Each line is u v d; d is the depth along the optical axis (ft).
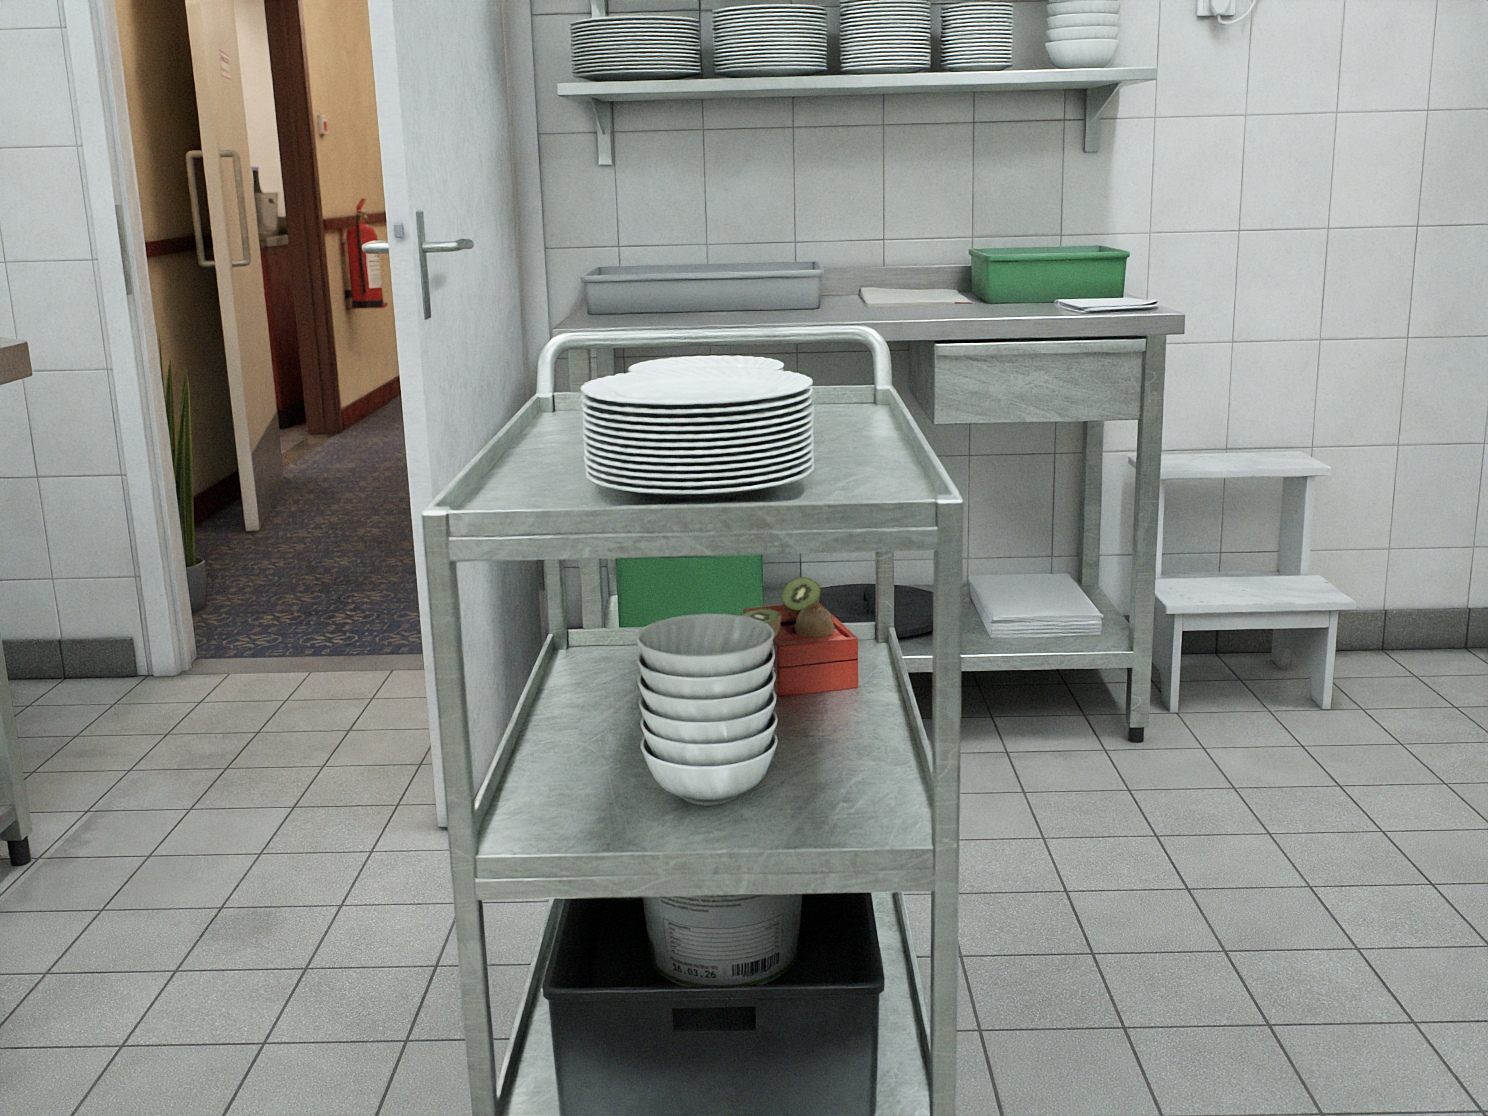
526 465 5.578
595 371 11.277
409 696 11.293
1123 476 11.454
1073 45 9.940
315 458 20.919
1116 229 10.981
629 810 5.281
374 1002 7.130
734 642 5.458
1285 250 11.011
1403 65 10.673
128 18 15.570
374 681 11.648
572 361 9.388
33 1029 6.977
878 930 6.686
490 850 4.998
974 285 10.675
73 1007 7.154
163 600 11.724
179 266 16.790
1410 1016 6.793
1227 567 11.634
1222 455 11.170
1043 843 8.601
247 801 9.467
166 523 11.709
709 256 11.052
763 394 5.055
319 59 22.376
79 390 11.342
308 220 21.979
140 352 11.347
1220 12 10.466
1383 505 11.498
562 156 10.876
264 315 18.865
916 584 11.687
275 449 18.867
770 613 6.405
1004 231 10.990
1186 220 10.960
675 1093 5.341
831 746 5.812
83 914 8.061
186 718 10.954
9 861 8.715
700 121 10.806
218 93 16.077
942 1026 4.919
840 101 10.764
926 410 9.882
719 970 6.152
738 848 4.781
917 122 10.797
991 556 11.625
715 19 9.981
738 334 6.873
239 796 9.547
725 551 4.513
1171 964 7.281
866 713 6.150
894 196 10.932
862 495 4.929
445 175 8.840
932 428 11.370
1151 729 10.265
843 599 10.901
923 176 10.894
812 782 5.479
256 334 17.832
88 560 11.685
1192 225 10.969
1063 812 9.001
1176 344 11.193
